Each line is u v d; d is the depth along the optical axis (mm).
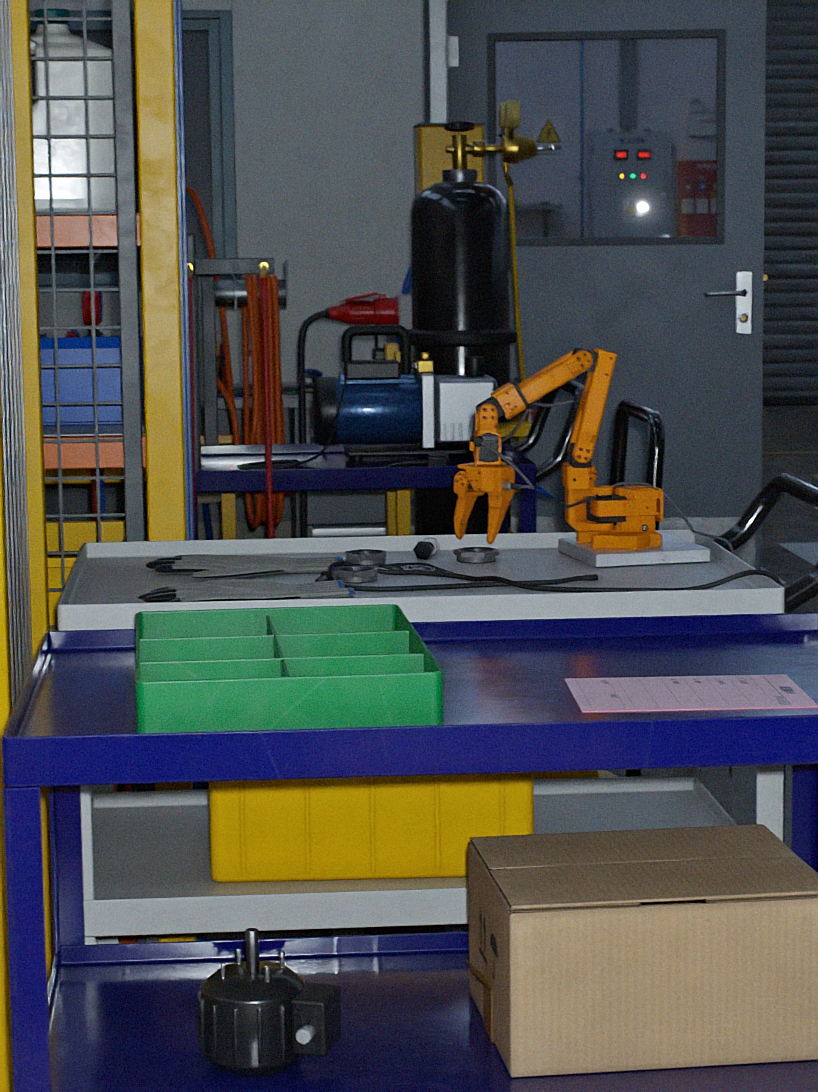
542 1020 2117
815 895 2143
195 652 2229
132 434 3156
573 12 7892
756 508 3065
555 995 2115
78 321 7762
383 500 7214
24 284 3021
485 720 2057
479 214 5162
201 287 5235
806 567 8680
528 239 8006
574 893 2134
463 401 4785
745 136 7896
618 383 8049
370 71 7728
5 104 2836
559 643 2421
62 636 2410
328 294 7816
